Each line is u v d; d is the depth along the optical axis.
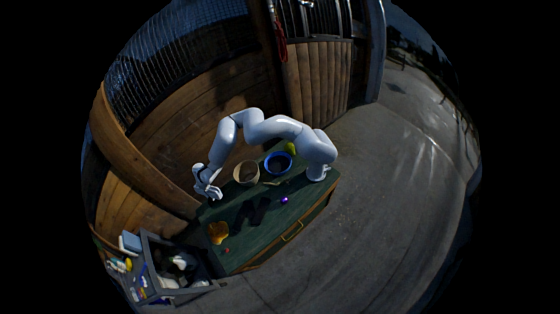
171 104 0.550
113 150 0.321
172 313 0.582
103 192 0.289
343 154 1.537
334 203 1.247
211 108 0.766
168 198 0.846
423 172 1.152
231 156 1.137
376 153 1.463
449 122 1.542
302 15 0.519
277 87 0.980
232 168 1.223
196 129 0.777
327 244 1.052
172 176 0.812
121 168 0.418
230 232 0.706
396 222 0.979
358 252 0.944
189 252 0.961
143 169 0.578
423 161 1.232
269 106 1.082
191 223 1.210
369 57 1.411
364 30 0.930
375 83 1.801
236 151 1.144
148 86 1.220
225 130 0.446
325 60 0.988
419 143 1.407
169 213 0.934
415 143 1.423
